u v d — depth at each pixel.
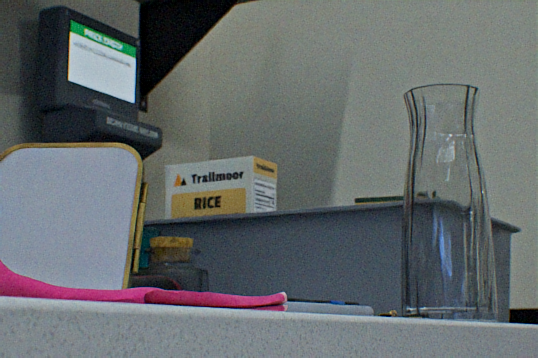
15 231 0.670
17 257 0.659
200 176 1.080
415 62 1.440
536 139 1.326
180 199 1.090
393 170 1.433
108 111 1.193
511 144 1.344
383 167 1.442
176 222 1.042
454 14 1.418
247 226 1.001
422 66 1.433
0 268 0.424
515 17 1.368
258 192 1.050
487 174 1.356
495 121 1.361
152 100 1.485
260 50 1.591
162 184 1.490
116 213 0.671
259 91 1.580
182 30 1.400
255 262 0.991
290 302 0.638
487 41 1.385
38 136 1.255
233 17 1.630
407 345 0.523
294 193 1.516
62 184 0.687
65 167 0.695
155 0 1.422
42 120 1.220
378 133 1.455
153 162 1.474
